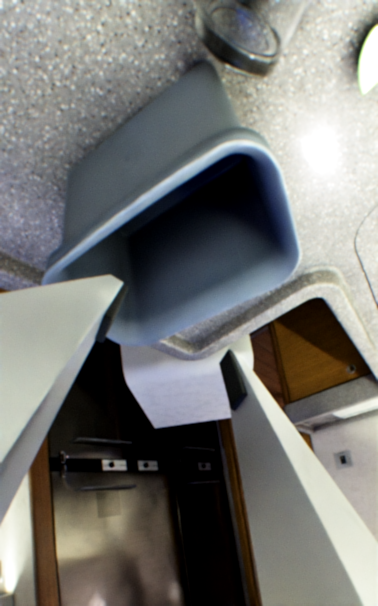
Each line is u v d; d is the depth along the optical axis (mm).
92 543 1144
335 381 1191
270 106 234
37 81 194
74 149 242
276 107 235
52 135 229
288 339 1330
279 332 1360
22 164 245
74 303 53
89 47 181
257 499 63
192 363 801
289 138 261
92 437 1248
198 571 1561
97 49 183
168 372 803
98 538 1168
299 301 465
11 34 166
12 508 1146
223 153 160
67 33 172
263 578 54
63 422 1161
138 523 1334
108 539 1201
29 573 1011
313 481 58
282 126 250
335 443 1505
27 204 280
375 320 607
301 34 190
